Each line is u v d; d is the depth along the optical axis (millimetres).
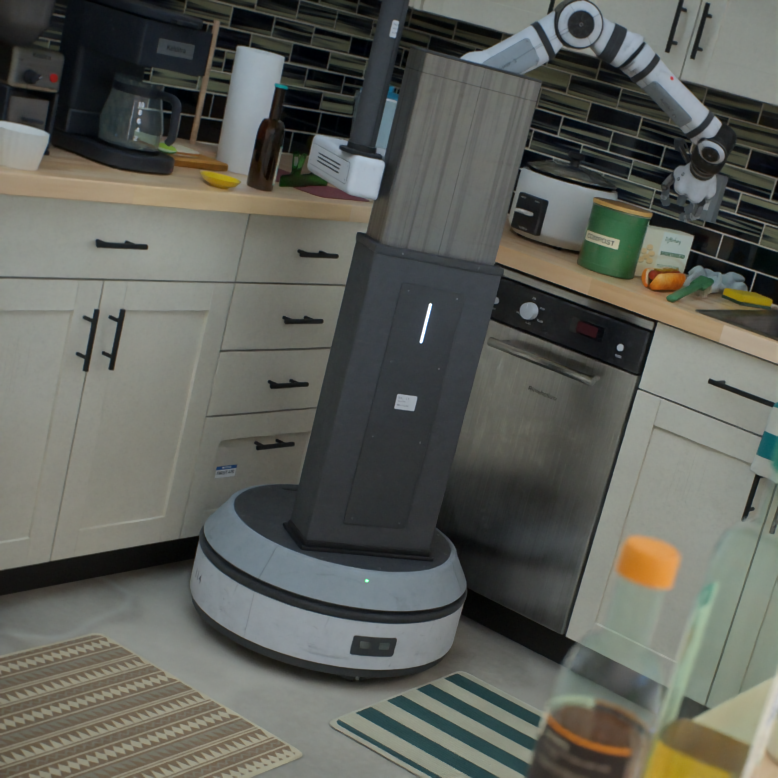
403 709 3170
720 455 3293
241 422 3523
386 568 3203
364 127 3006
